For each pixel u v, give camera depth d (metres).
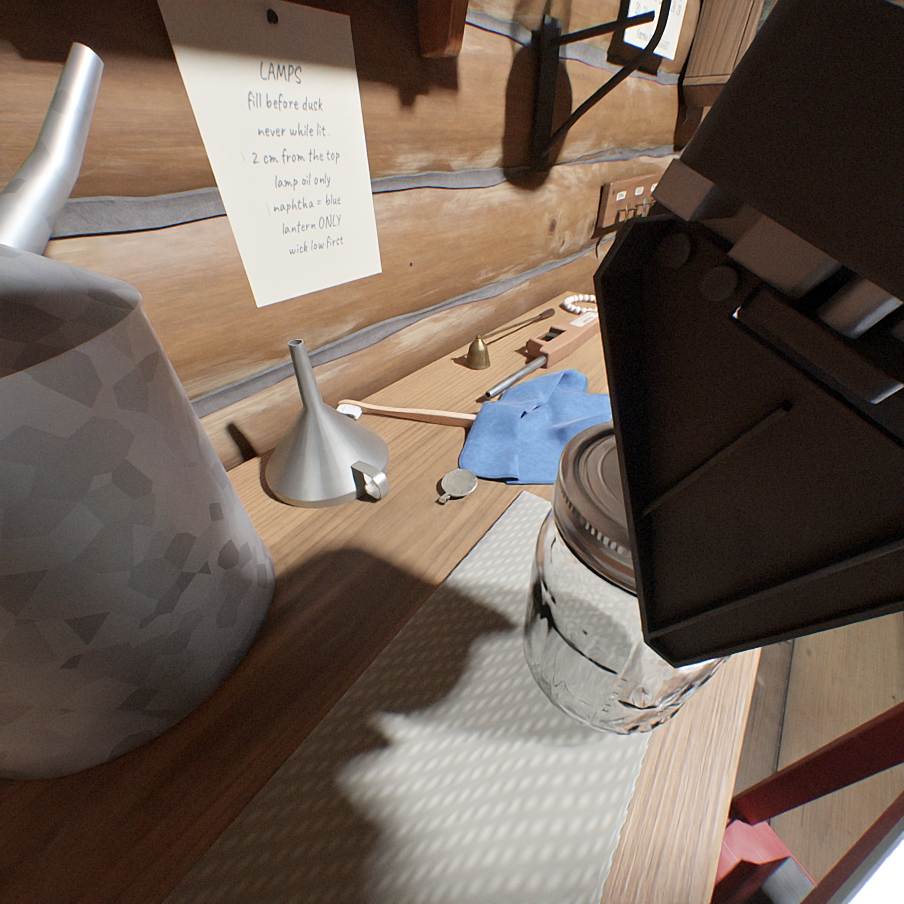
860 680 1.026
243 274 0.299
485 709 0.192
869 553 0.065
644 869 0.152
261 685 0.203
